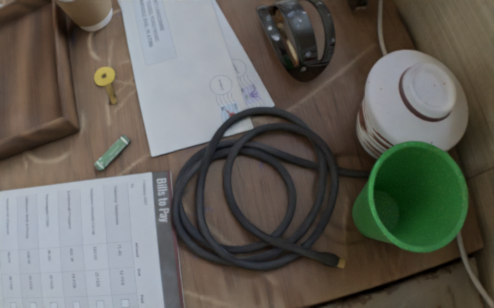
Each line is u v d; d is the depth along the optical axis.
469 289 0.361
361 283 0.347
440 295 0.361
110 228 0.355
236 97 0.391
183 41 0.408
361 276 0.349
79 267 0.346
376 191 0.362
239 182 0.372
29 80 0.397
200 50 0.405
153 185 0.366
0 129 0.382
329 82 0.398
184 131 0.382
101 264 0.347
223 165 0.376
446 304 0.358
